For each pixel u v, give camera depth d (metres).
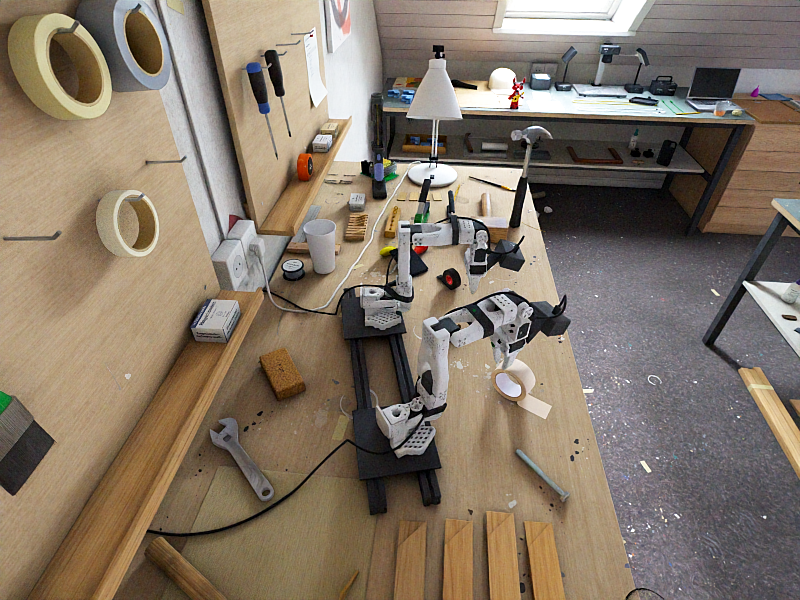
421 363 0.807
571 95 2.991
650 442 1.930
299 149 1.425
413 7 2.808
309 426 0.930
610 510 0.800
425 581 0.714
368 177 1.817
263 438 0.909
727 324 2.490
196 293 0.859
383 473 0.811
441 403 0.830
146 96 0.677
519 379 0.929
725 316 2.238
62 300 0.548
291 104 1.323
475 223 0.987
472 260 0.998
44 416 0.533
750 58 3.038
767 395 2.079
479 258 0.993
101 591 0.518
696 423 2.002
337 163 1.919
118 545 0.569
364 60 2.615
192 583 0.688
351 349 1.052
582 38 2.968
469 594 0.685
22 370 0.500
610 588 0.707
